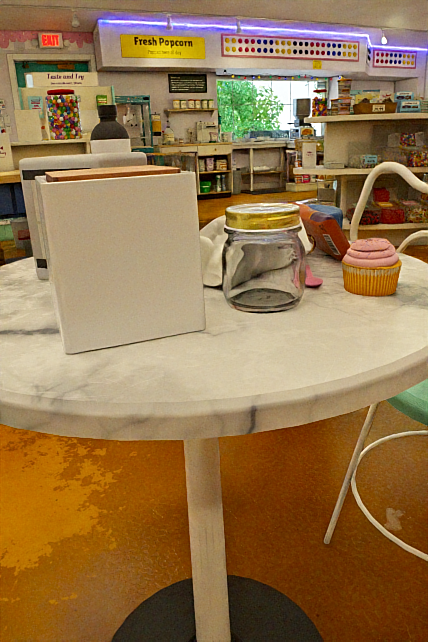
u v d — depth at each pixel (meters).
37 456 1.495
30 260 0.730
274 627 0.901
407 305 0.468
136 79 7.454
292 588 1.014
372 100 3.803
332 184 8.702
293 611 0.945
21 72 6.913
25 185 0.571
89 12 6.337
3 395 0.335
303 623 0.919
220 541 0.722
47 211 0.353
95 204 0.363
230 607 0.942
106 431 0.317
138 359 0.377
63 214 0.356
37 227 0.584
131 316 0.399
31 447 1.541
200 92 7.897
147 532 1.182
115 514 1.245
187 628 0.895
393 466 1.378
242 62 7.585
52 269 0.369
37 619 0.965
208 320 0.452
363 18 7.544
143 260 0.389
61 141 2.750
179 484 1.347
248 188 9.174
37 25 6.541
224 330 0.427
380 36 8.470
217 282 0.561
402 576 1.027
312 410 0.325
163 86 7.648
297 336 0.407
